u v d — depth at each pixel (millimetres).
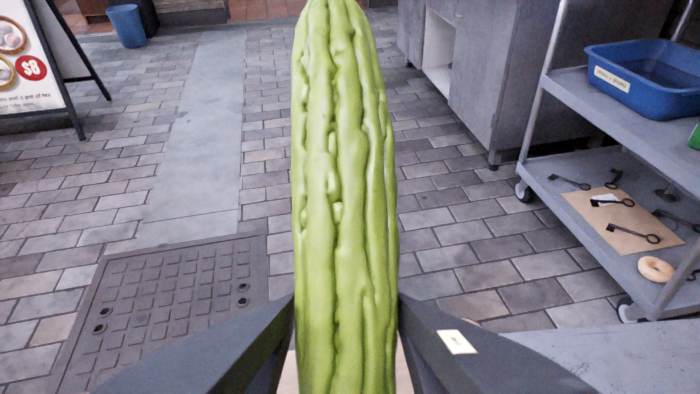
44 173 1945
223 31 3617
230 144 2079
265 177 1837
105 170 1946
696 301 1058
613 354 435
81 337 1234
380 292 121
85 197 1781
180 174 1885
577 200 1380
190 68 2953
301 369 126
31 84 2022
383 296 121
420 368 115
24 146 2153
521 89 1531
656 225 1272
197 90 2630
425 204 1639
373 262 122
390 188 132
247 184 1801
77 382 1120
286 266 1413
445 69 2342
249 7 4244
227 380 79
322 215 122
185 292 1343
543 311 1229
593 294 1267
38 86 2031
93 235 1584
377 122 133
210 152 2026
